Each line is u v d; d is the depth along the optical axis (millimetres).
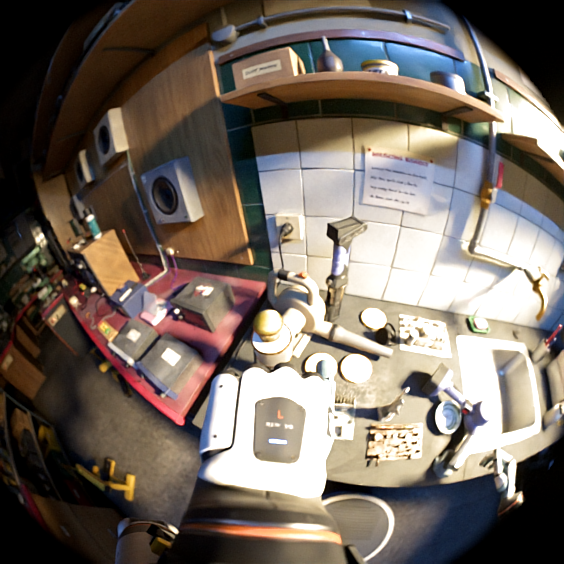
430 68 126
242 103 328
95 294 1030
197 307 628
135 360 563
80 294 1084
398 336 528
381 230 506
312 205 551
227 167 548
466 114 139
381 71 166
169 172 554
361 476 255
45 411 858
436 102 163
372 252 564
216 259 858
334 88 242
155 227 890
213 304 653
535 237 178
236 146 507
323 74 194
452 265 445
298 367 518
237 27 178
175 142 533
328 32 160
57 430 749
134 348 579
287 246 686
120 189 806
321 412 95
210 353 602
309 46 217
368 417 368
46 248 2154
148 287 924
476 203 296
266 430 80
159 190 642
